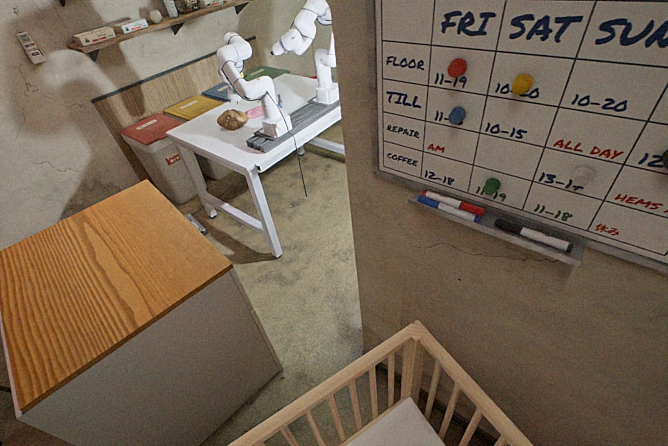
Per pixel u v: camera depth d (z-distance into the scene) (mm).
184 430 1311
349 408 1467
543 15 445
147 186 1504
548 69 476
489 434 1283
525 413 1048
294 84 2432
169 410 1202
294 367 1627
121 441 1106
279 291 1969
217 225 2467
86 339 953
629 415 785
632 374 711
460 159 648
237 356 1341
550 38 454
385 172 792
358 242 1067
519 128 547
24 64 2001
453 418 1374
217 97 2763
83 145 2378
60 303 1060
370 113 713
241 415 1494
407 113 661
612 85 443
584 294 670
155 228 1281
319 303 1879
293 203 2560
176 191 2612
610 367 737
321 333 1743
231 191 2764
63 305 1053
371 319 1335
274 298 1937
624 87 437
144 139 2320
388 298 1156
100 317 1003
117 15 2269
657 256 531
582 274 647
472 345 1011
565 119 499
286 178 2815
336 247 2177
